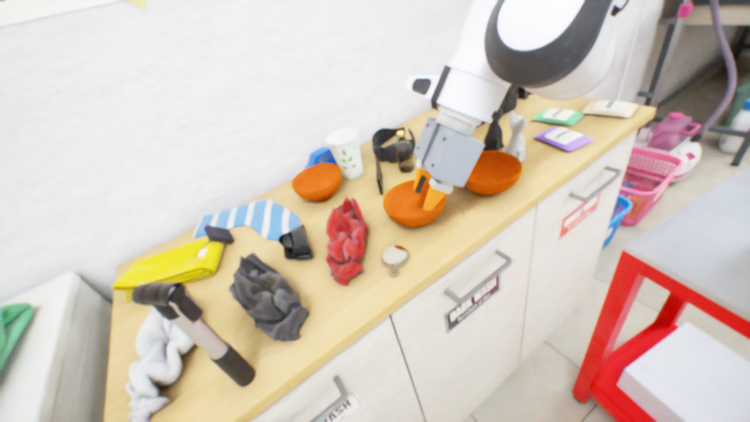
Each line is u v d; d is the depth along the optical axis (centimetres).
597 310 128.0
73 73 57.3
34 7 51.8
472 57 39.9
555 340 122.3
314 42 77.4
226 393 43.7
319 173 79.6
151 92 64.3
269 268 55.0
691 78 230.3
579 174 72.1
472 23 39.4
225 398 43.1
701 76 219.6
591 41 27.0
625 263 65.9
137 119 64.8
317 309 51.3
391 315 54.0
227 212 79.7
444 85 42.4
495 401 110.8
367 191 74.7
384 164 82.8
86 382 54.5
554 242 80.9
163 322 49.8
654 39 174.3
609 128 73.7
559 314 111.2
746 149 165.7
